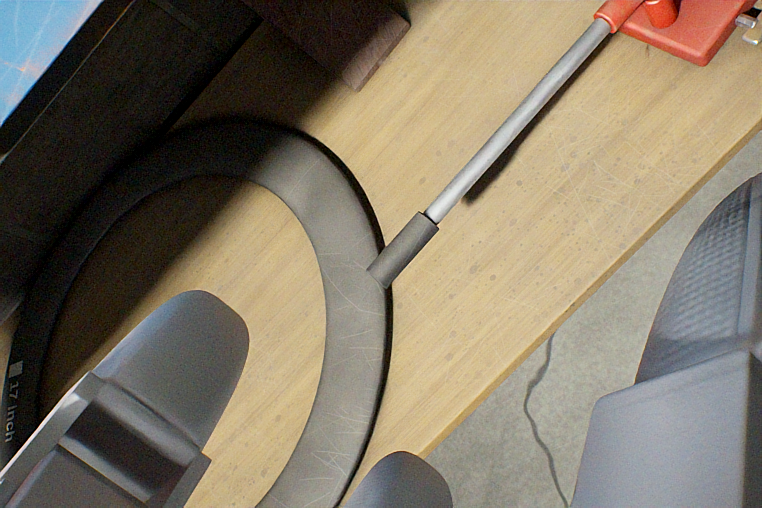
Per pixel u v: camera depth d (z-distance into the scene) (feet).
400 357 2.239
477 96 2.390
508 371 2.082
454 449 2.836
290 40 2.846
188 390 0.443
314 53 2.656
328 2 2.646
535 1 2.389
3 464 2.943
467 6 2.525
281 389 2.428
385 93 2.592
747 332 0.180
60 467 0.363
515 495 2.666
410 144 2.468
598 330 2.697
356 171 2.550
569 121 2.194
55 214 3.349
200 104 3.089
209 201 2.879
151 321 0.465
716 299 0.201
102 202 3.129
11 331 3.270
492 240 2.203
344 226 2.432
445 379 2.142
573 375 2.693
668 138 2.025
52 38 0.757
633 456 0.179
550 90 1.871
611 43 2.203
